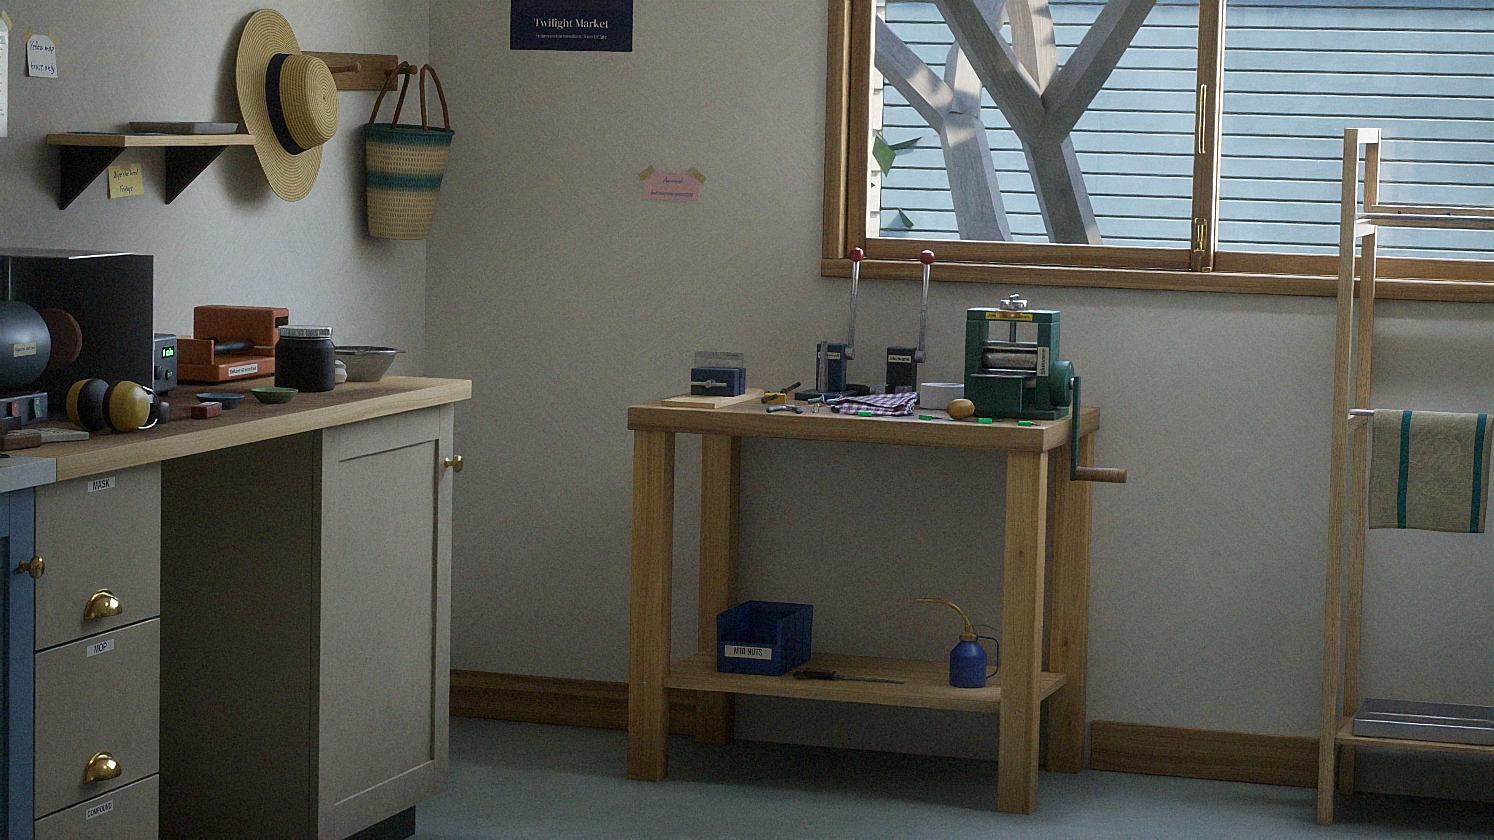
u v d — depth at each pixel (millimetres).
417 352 7827
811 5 7510
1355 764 7249
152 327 5740
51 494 5081
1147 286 7311
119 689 5316
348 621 6149
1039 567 6928
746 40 7563
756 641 7503
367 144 7417
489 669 7880
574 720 7812
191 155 6584
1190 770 7375
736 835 6701
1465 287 7103
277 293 7109
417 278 7806
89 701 5225
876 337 7527
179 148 6590
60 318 5663
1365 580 7236
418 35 7741
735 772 7325
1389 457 6861
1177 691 7382
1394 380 7182
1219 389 7299
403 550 6371
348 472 6116
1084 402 7393
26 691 5040
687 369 7670
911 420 6970
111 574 5272
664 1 7615
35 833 5087
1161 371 7335
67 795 5174
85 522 5185
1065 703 7382
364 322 7537
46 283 5796
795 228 7564
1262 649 7316
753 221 7593
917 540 7536
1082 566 7345
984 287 7441
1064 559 7356
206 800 6112
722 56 7584
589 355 7740
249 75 6843
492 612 7866
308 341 6174
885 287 7511
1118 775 7388
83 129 6291
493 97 7761
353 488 6141
